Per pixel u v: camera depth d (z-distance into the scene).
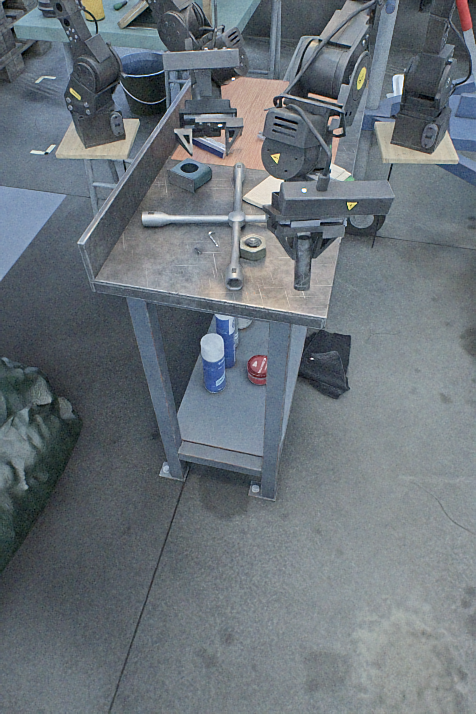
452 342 1.879
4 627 1.306
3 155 2.735
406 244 2.230
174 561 1.403
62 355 1.865
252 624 1.303
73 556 1.415
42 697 1.211
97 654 1.265
